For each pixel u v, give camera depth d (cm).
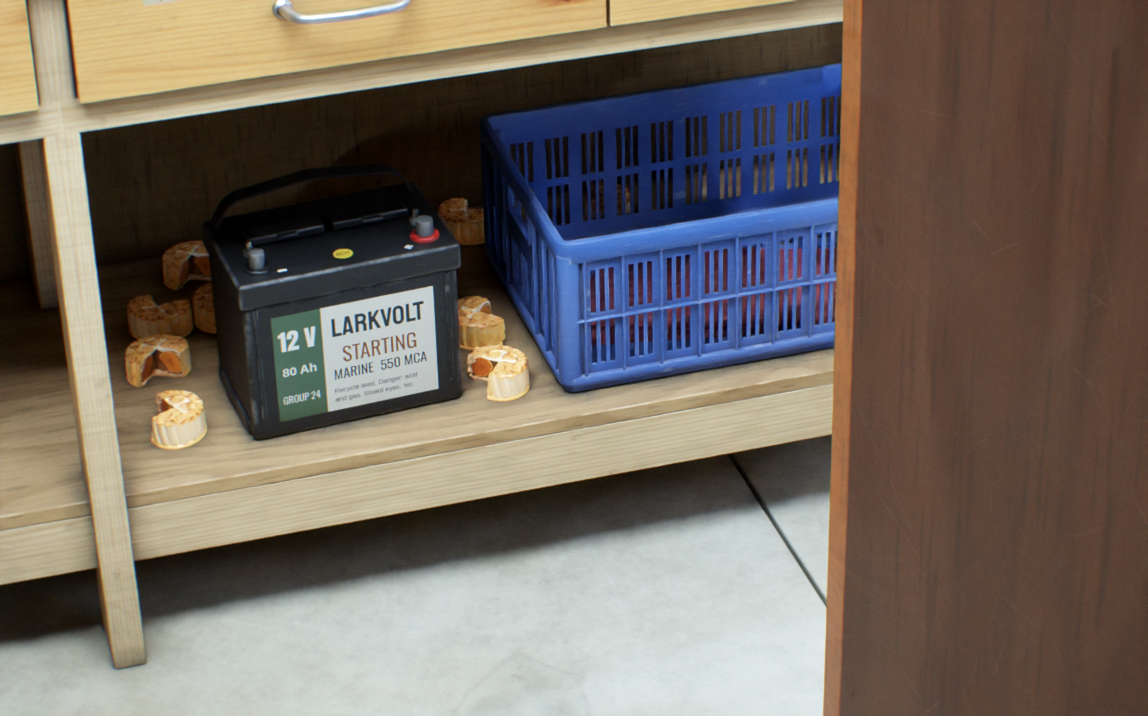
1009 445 86.2
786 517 337.1
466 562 330.2
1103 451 79.3
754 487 343.2
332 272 305.4
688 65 362.1
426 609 322.1
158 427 311.1
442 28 283.7
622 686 308.6
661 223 353.7
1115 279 76.6
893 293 94.1
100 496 301.0
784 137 352.9
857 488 101.0
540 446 317.3
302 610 322.3
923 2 87.0
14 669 313.1
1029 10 79.2
